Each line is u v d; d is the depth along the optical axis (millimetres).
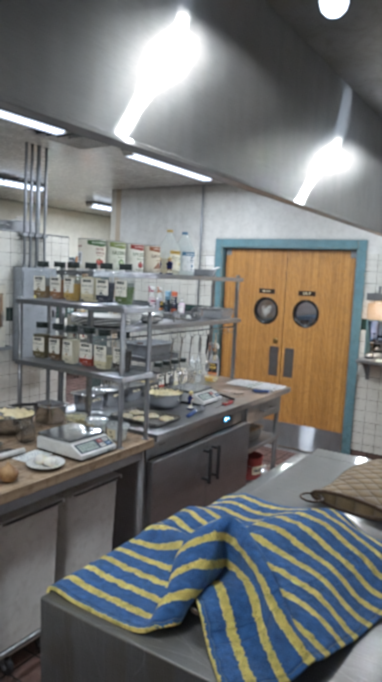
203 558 633
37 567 2355
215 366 4455
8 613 2249
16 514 2238
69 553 2545
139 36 1269
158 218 6330
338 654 562
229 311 4286
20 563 2269
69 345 2814
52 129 3604
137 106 1291
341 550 719
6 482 2126
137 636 578
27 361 2894
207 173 1532
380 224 3155
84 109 1151
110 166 5194
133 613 611
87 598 635
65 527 2530
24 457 2417
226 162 1655
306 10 1804
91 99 1165
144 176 5655
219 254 5918
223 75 1591
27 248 4505
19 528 2240
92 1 1134
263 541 709
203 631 592
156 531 782
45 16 1038
